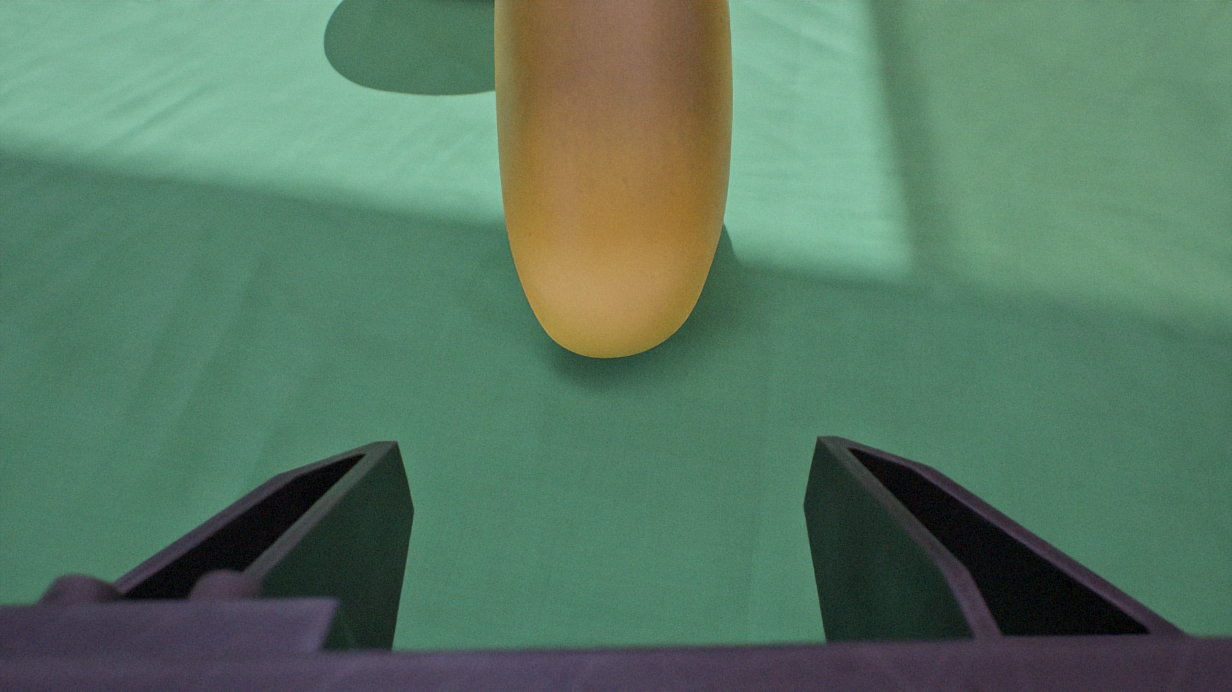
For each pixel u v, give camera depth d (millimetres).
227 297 224
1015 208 251
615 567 190
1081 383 220
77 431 202
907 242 243
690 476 202
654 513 197
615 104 164
